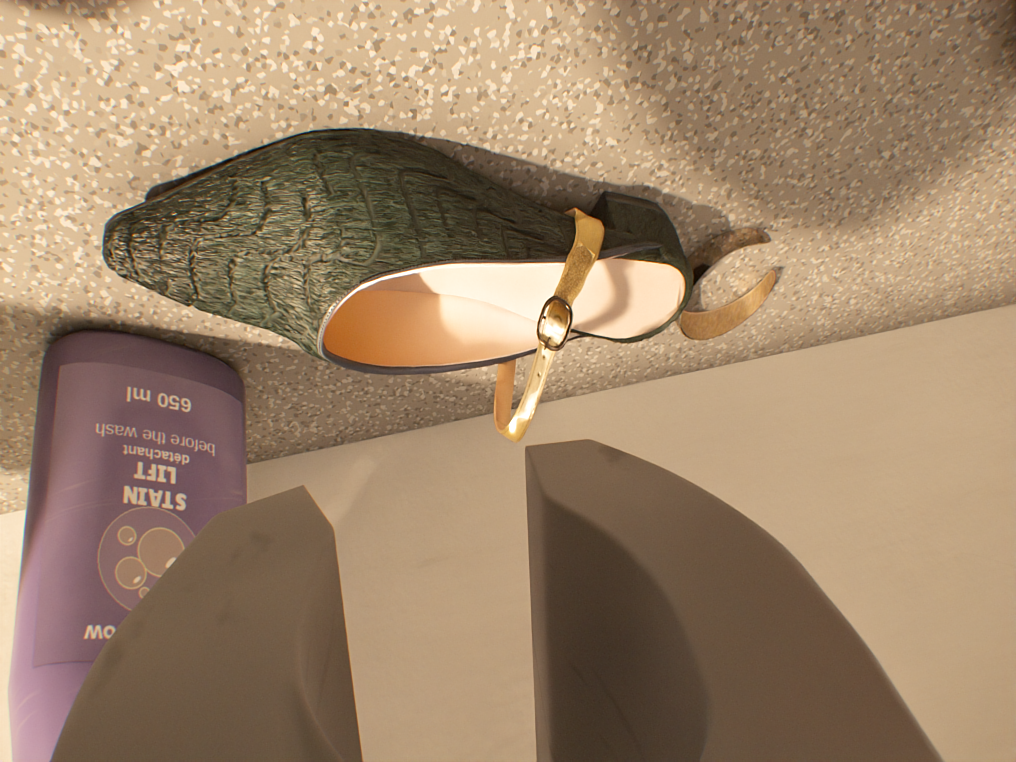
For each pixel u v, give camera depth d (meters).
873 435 0.465
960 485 0.452
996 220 0.431
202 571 0.096
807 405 0.473
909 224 0.416
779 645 0.070
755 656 0.069
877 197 0.393
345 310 0.346
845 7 0.301
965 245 0.443
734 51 0.307
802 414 0.471
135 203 0.297
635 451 0.458
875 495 0.448
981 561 0.431
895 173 0.382
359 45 0.270
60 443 0.309
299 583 0.087
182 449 0.334
